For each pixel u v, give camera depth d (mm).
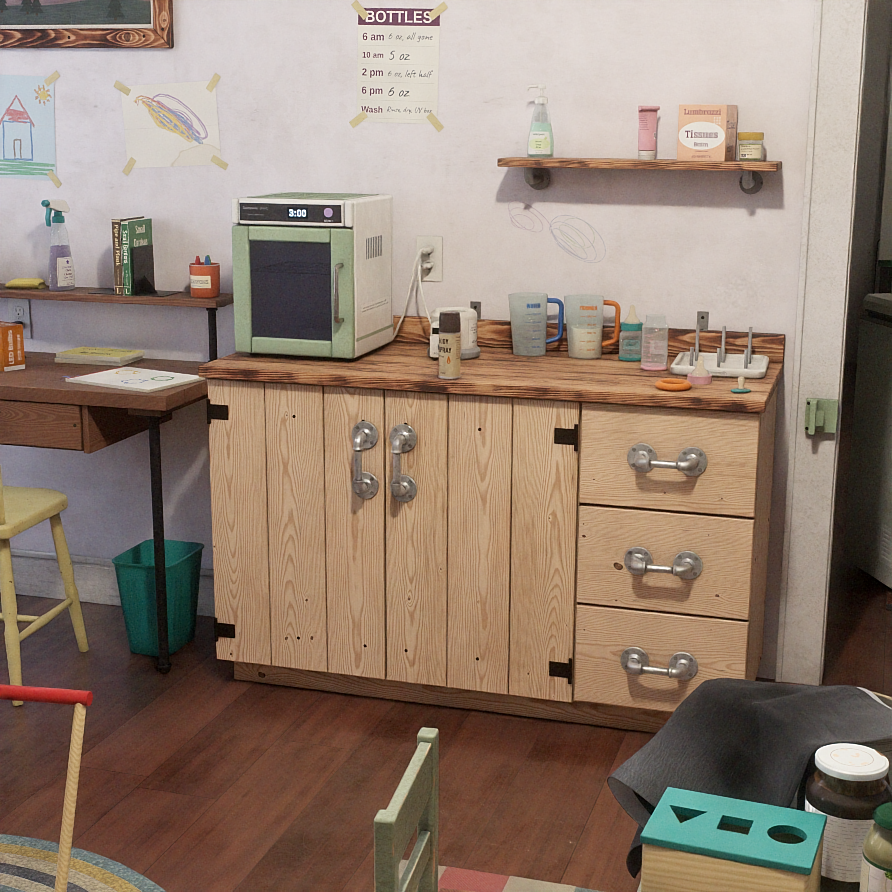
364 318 3497
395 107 3651
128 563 3749
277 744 3290
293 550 3467
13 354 3782
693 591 3197
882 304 4288
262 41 3717
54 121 3939
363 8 3619
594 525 3231
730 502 3129
